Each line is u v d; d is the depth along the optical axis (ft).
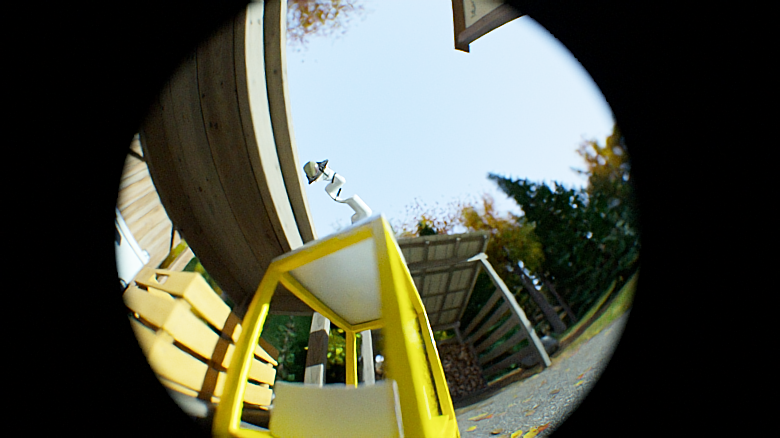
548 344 5.680
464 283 10.536
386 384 0.536
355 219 3.381
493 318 7.448
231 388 0.436
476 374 7.773
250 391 0.765
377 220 1.077
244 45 0.475
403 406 0.301
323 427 0.422
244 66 0.575
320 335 1.875
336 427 0.417
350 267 1.365
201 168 1.130
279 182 1.296
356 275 1.429
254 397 0.773
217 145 1.058
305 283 1.442
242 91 0.681
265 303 0.956
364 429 0.396
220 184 1.286
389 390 0.511
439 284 10.330
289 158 1.292
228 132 1.023
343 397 0.530
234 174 1.265
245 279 2.138
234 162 1.199
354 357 1.682
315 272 1.366
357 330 1.937
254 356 1.260
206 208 1.395
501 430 0.962
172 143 0.853
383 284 0.666
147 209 2.669
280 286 2.271
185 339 0.435
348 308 1.747
